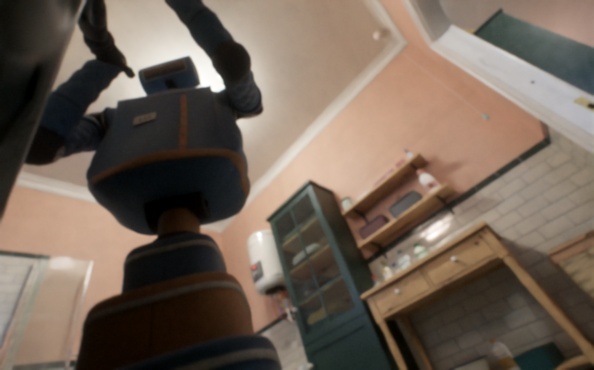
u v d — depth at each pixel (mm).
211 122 762
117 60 678
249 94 767
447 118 2181
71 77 625
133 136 716
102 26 610
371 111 2767
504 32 1772
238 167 709
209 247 557
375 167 2522
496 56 1633
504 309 1571
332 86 2929
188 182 655
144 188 631
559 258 1235
